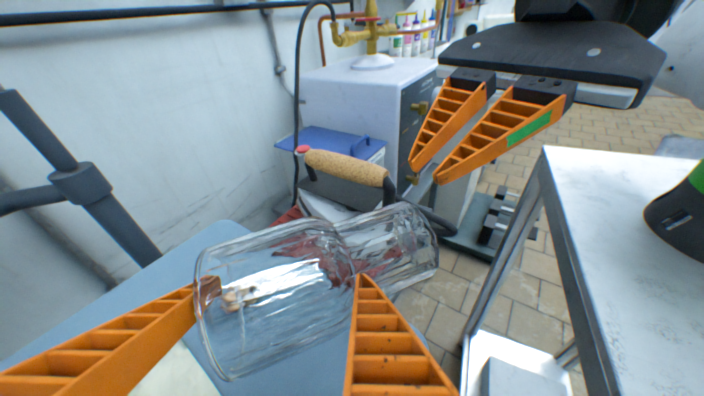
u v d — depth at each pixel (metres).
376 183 0.331
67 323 0.319
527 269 1.365
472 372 0.885
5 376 0.073
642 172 0.431
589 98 0.146
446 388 0.064
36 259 0.504
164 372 0.264
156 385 0.255
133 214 0.618
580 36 0.156
